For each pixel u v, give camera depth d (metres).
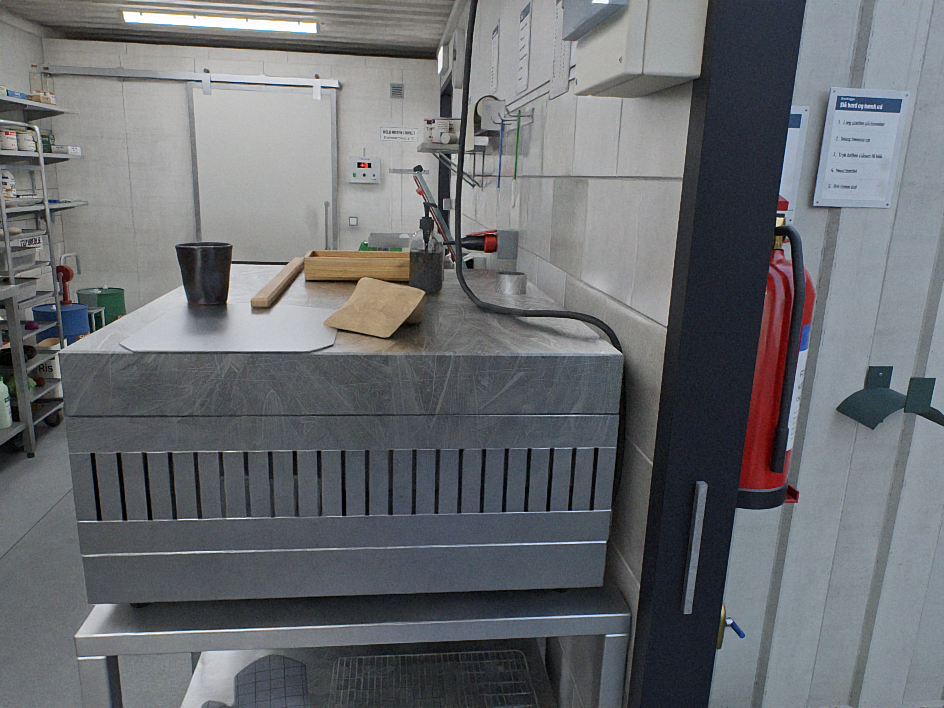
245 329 1.035
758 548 1.737
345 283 1.516
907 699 1.913
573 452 1.216
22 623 2.324
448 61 4.694
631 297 1.104
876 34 1.438
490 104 2.338
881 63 1.454
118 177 5.332
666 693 1.040
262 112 5.250
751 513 1.710
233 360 0.919
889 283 1.599
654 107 1.010
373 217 5.621
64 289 4.611
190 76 5.148
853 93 1.460
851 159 1.494
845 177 1.503
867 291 1.579
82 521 0.950
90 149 5.262
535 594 1.099
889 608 1.807
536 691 1.397
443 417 0.972
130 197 5.377
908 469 1.708
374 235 3.317
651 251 1.018
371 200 5.586
